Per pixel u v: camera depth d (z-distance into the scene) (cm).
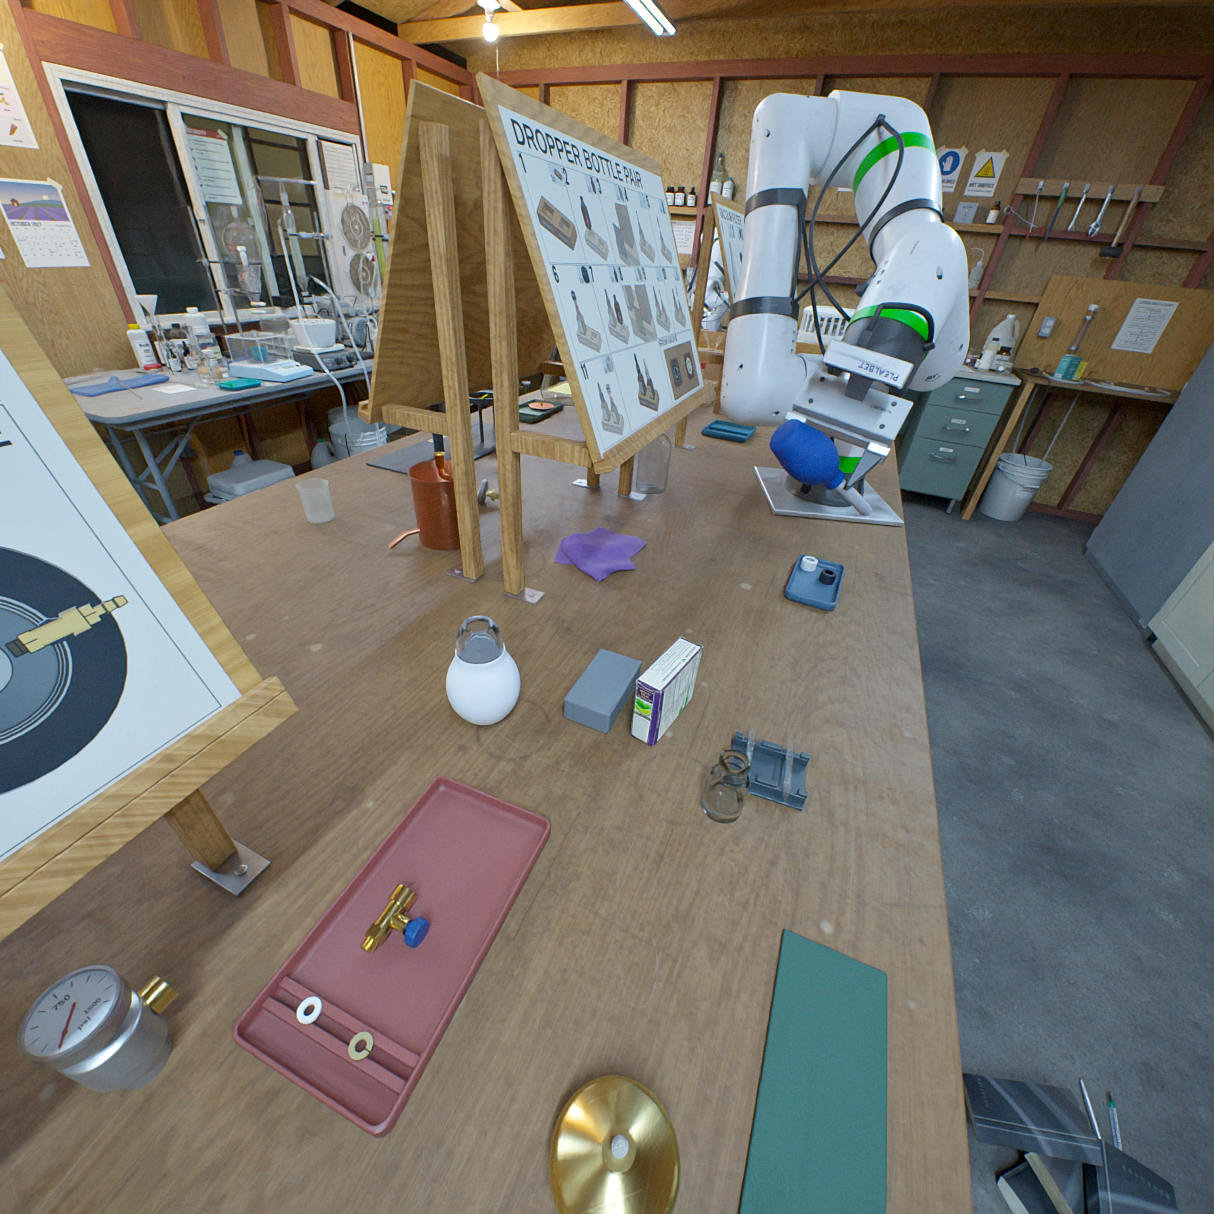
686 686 51.5
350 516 86.2
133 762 19.7
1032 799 153.5
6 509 17.0
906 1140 27.7
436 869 38.3
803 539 89.4
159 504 255.7
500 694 46.8
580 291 51.8
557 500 96.7
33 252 190.5
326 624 62.1
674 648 50.9
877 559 85.0
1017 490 321.5
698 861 40.5
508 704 48.0
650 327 67.2
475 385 79.4
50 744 17.7
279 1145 26.1
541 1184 25.6
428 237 50.0
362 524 84.1
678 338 76.4
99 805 17.7
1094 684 200.4
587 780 46.1
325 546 77.5
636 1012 32.0
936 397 303.5
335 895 36.7
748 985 33.6
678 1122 27.9
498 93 41.7
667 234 74.7
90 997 24.6
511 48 345.3
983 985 111.6
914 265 59.2
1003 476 324.2
